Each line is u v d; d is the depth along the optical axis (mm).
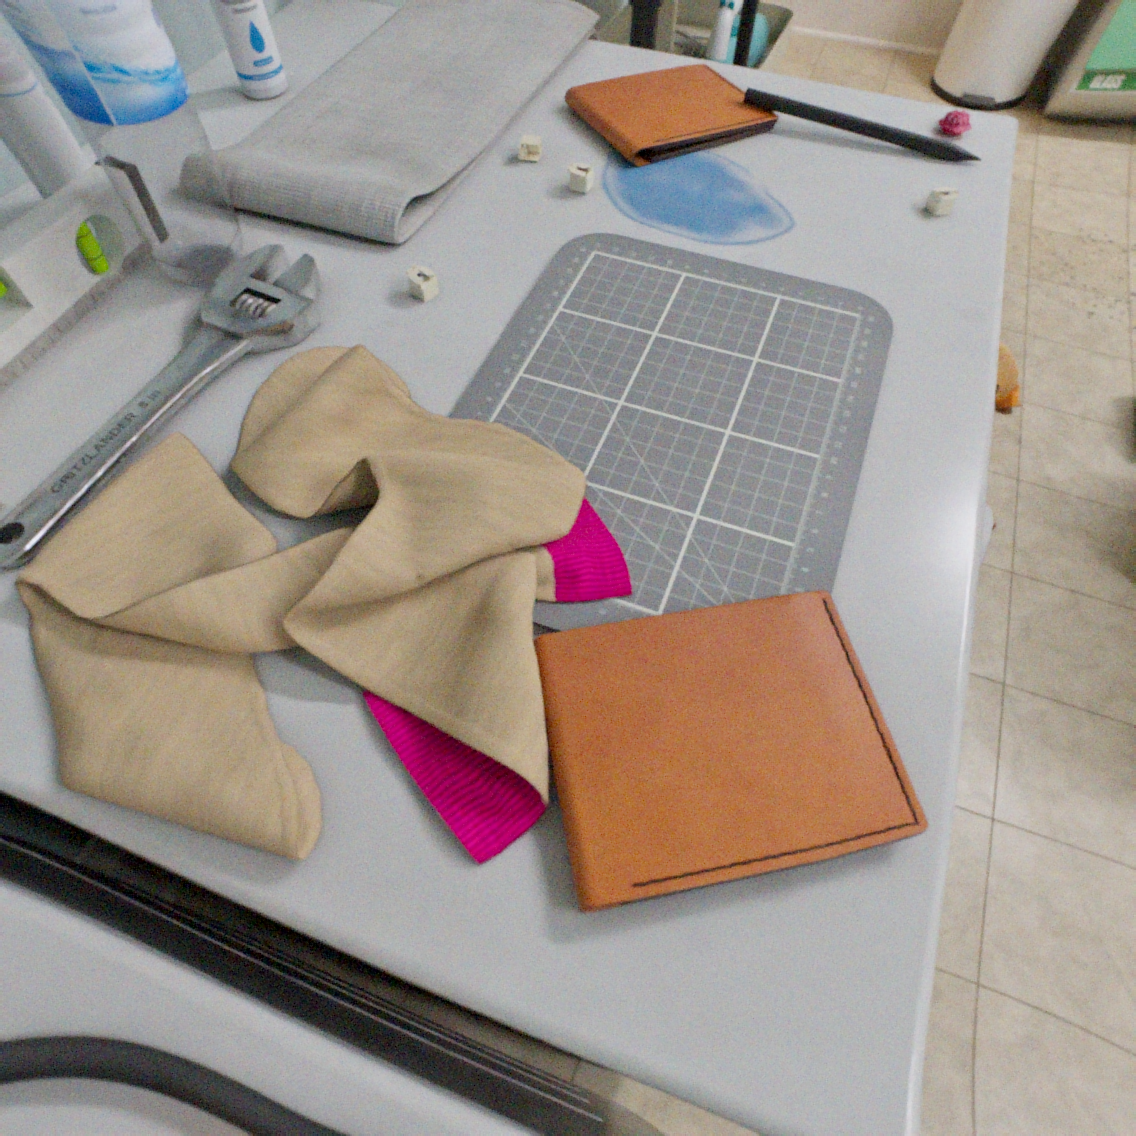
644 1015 210
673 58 533
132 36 295
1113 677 1202
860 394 341
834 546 295
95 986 215
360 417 317
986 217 428
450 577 271
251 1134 192
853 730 243
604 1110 530
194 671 261
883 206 432
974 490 316
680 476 314
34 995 214
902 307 381
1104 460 1459
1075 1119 894
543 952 219
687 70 502
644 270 390
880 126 459
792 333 364
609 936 221
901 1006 212
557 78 513
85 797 241
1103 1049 929
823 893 228
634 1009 211
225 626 258
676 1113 882
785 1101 199
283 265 385
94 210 360
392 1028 399
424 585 271
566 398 339
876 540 301
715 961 218
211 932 508
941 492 315
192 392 335
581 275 387
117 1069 198
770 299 378
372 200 395
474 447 318
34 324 347
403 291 383
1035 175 2030
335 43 542
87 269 382
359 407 314
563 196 432
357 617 262
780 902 227
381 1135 197
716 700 247
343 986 654
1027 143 2122
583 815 227
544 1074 702
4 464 318
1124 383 1580
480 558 270
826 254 405
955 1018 939
